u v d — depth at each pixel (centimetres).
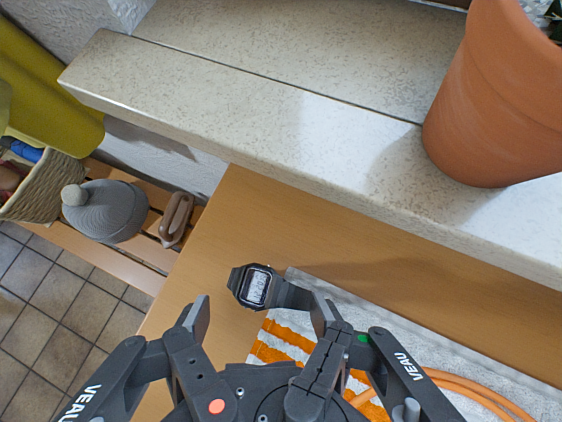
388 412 10.4
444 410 8.2
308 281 24.6
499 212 12.7
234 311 24.8
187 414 8.1
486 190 13.1
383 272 24.7
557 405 20.3
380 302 24.0
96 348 102.7
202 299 15.6
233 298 25.1
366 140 14.5
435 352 22.0
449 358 21.8
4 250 118.9
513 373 21.2
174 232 63.7
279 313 24.0
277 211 27.5
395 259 25.0
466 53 9.1
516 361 21.7
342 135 14.7
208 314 16.3
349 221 26.5
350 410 8.3
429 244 25.2
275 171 15.5
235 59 17.1
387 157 14.1
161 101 16.5
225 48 17.5
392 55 16.1
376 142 14.4
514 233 12.4
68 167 68.3
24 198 60.7
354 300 23.8
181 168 51.1
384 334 12.0
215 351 23.9
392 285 24.3
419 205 13.2
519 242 12.2
